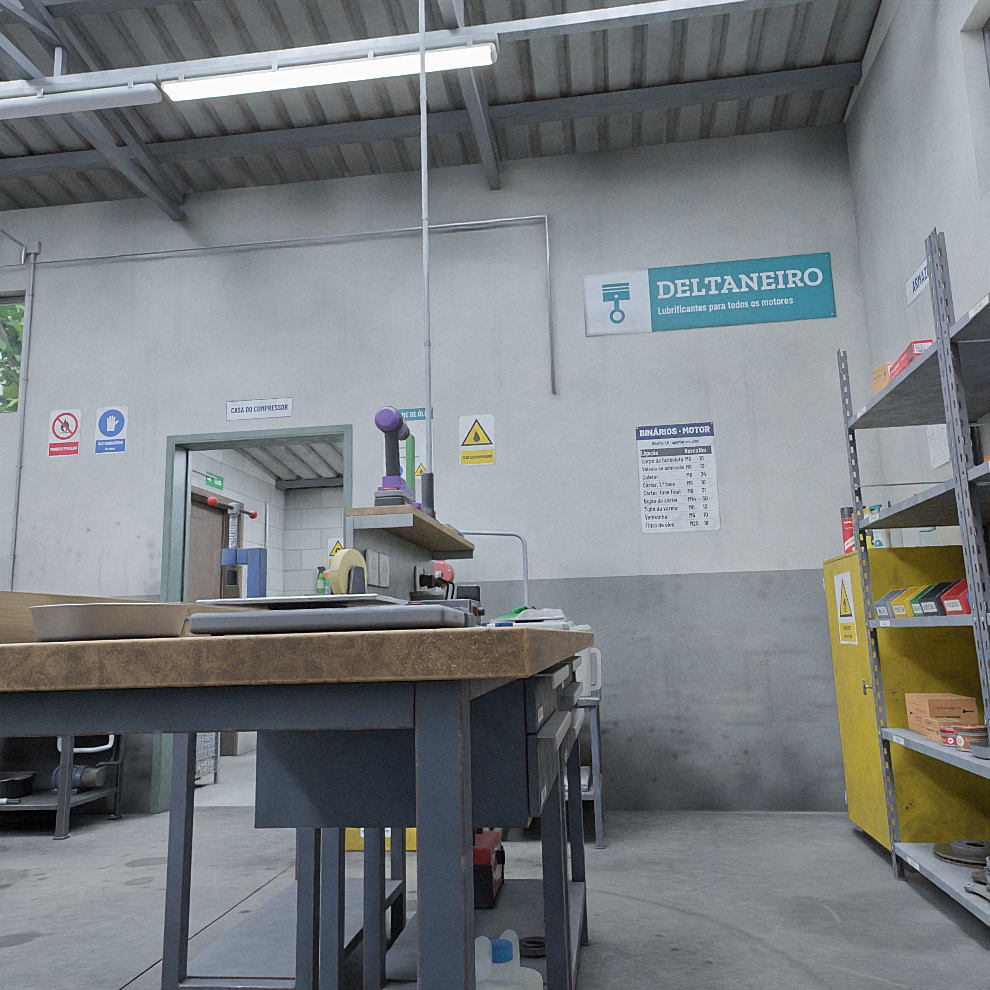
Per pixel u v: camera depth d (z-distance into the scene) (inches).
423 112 118.90
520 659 25.53
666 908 108.04
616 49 170.38
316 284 196.36
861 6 162.01
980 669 87.10
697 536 174.29
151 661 27.16
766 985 84.22
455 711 26.70
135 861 140.75
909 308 152.32
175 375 197.39
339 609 28.76
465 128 185.34
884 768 120.57
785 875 121.23
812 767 163.74
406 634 26.15
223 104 183.44
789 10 162.58
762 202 184.67
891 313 161.67
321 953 65.76
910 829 122.08
